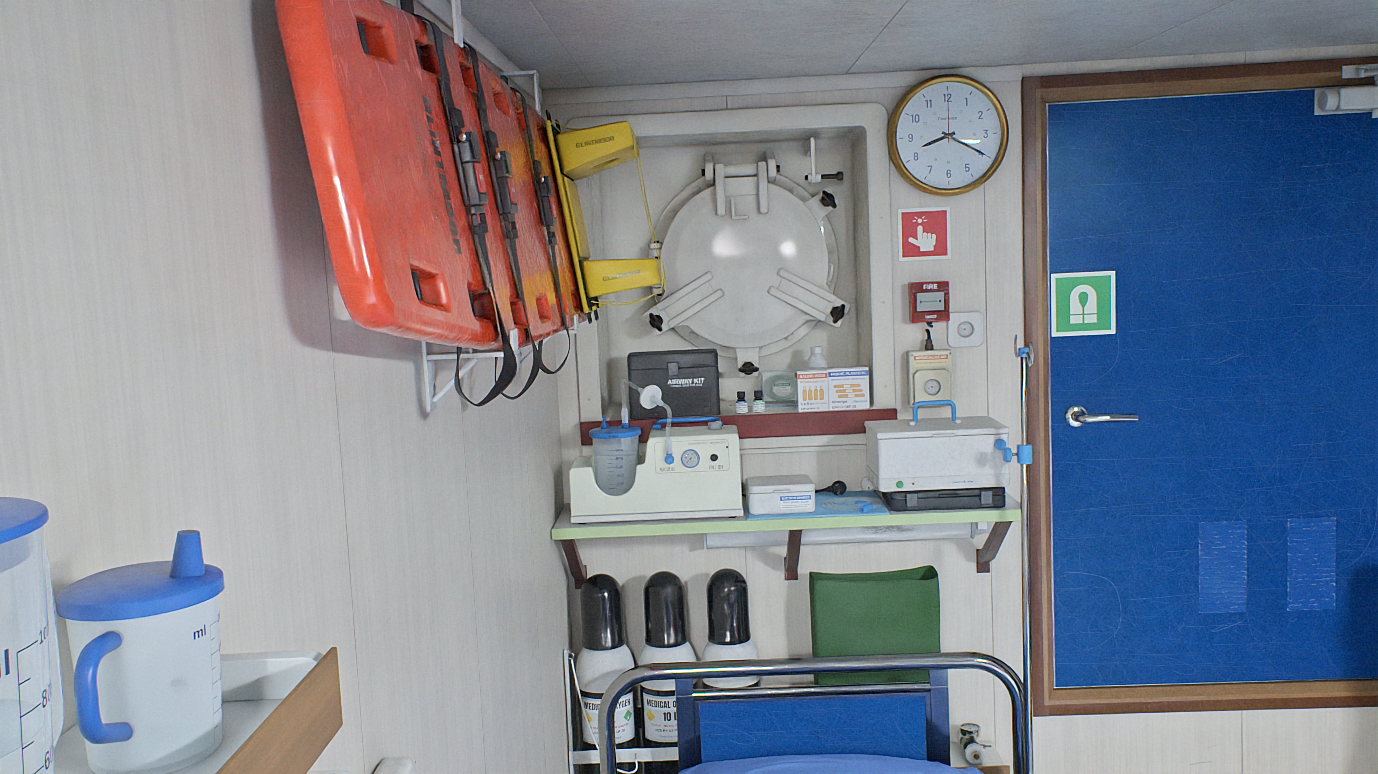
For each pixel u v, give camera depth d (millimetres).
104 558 751
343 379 1247
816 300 3053
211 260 930
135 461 795
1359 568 3010
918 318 2899
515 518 2271
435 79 1449
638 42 2286
